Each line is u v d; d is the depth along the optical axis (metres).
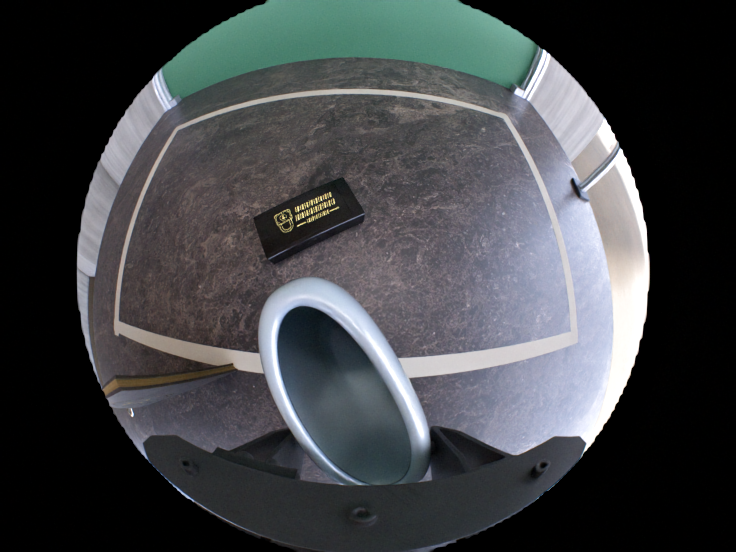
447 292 0.291
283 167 0.338
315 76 0.434
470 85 0.461
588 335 0.274
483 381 0.258
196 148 0.360
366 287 0.289
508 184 0.349
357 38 0.404
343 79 0.427
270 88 0.419
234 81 0.451
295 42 0.394
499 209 0.332
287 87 0.417
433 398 0.253
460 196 0.333
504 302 0.289
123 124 0.341
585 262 0.316
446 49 0.412
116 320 0.249
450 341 0.273
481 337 0.275
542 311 0.286
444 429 0.082
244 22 0.229
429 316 0.282
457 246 0.309
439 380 0.259
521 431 0.232
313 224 0.283
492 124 0.403
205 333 0.263
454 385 0.257
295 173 0.335
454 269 0.300
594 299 0.294
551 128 0.674
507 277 0.299
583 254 0.320
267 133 0.364
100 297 0.255
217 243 0.299
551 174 0.374
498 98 0.455
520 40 0.222
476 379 0.259
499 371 0.262
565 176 0.381
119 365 0.222
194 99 0.439
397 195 0.328
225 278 0.286
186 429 0.215
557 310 0.287
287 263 0.294
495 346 0.272
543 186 0.358
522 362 0.265
